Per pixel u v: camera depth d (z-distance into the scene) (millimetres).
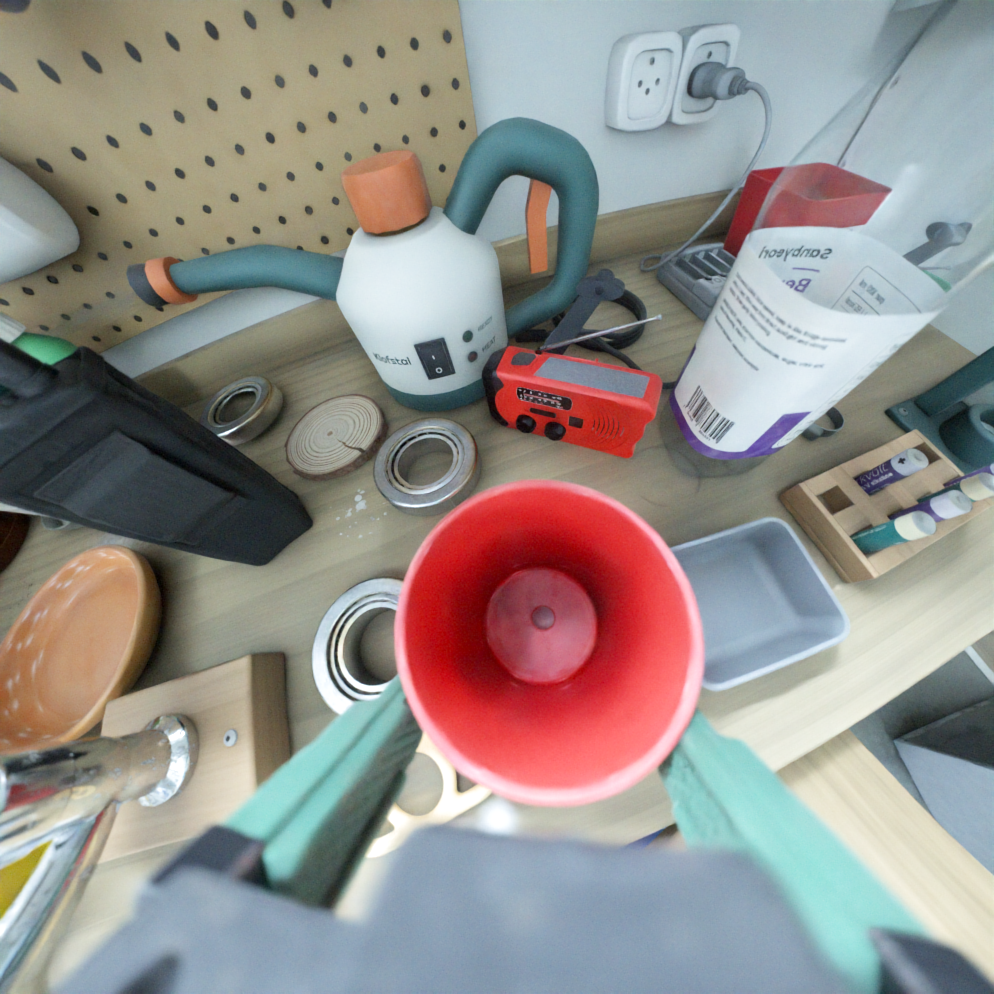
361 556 219
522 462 238
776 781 58
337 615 177
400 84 182
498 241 311
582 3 179
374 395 294
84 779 102
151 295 172
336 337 333
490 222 297
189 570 231
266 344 311
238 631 203
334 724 73
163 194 184
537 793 76
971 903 157
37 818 88
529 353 202
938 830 172
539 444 244
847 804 188
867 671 149
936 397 198
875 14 223
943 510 136
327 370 322
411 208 164
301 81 165
